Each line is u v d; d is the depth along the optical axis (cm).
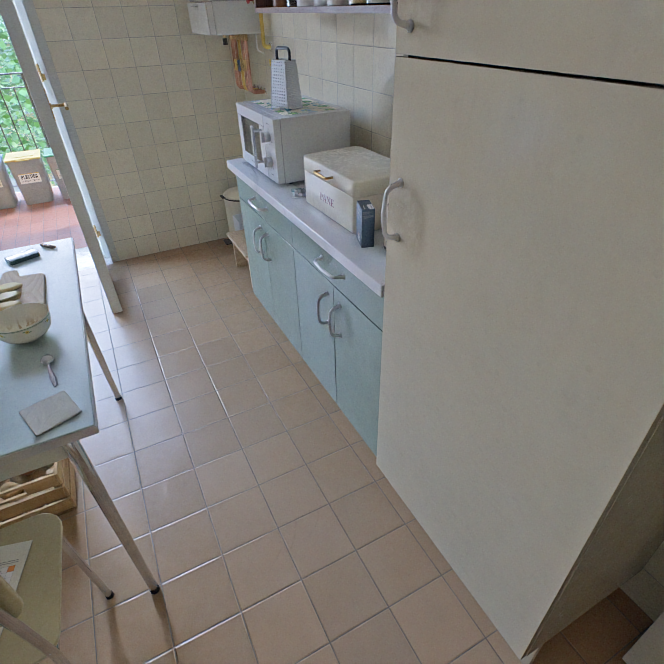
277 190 183.2
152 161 308.4
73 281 146.0
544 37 60.6
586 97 58.0
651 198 54.6
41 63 262.7
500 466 96.8
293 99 181.8
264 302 250.1
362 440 190.2
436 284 98.3
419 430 124.9
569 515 82.6
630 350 62.7
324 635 131.7
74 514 165.3
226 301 282.7
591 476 75.4
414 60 84.1
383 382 136.5
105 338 253.7
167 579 145.7
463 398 101.7
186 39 282.2
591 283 65.0
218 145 322.8
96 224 319.8
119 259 331.4
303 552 151.8
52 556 105.4
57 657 91.1
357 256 133.7
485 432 98.0
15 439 92.4
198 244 351.9
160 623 135.3
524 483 91.3
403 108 91.0
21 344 118.9
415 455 131.6
